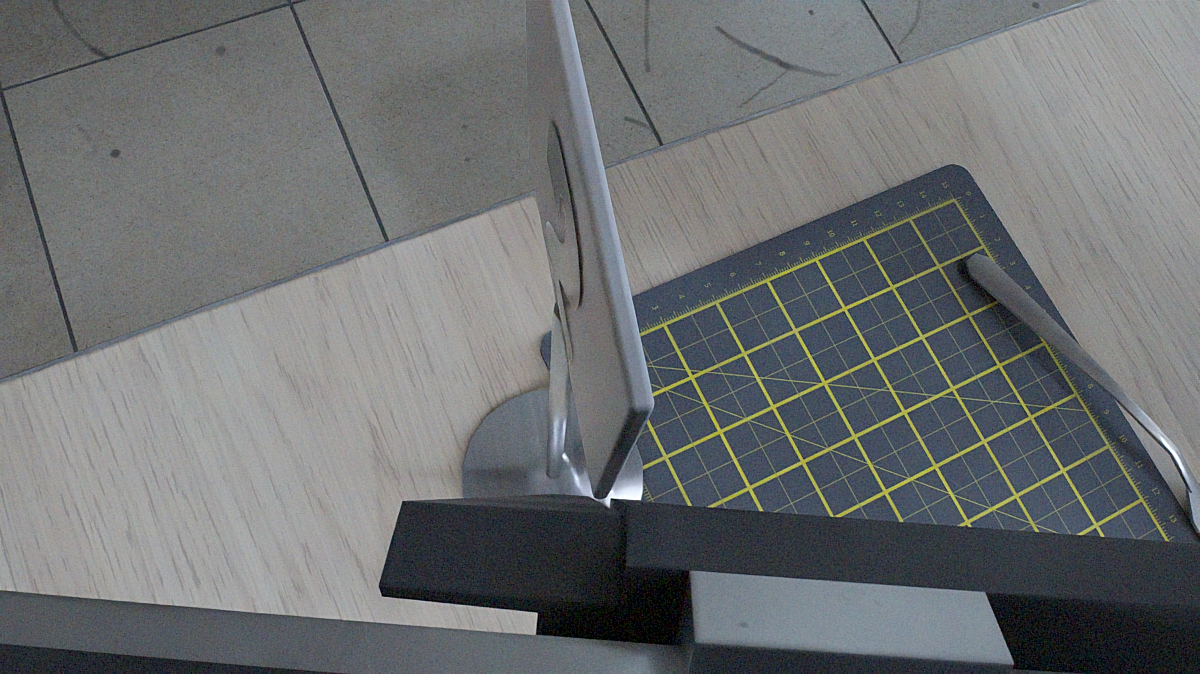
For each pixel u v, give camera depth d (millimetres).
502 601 71
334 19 1278
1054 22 459
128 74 1221
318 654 65
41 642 64
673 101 1289
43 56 1218
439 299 381
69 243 1140
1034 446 383
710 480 365
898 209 413
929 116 433
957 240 411
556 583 72
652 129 1274
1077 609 69
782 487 367
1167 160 439
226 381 362
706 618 64
